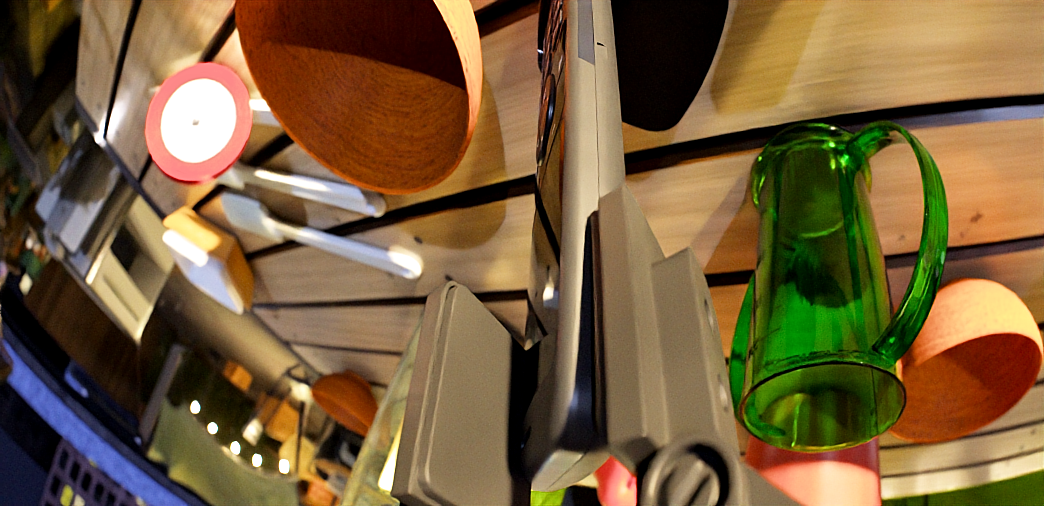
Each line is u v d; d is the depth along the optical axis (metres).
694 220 0.241
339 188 0.326
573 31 0.109
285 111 0.207
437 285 0.384
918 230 0.181
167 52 0.285
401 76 0.220
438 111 0.212
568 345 0.072
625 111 0.178
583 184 0.086
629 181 0.239
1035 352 0.130
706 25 0.141
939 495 2.016
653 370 0.060
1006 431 0.249
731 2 0.156
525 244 0.306
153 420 5.682
